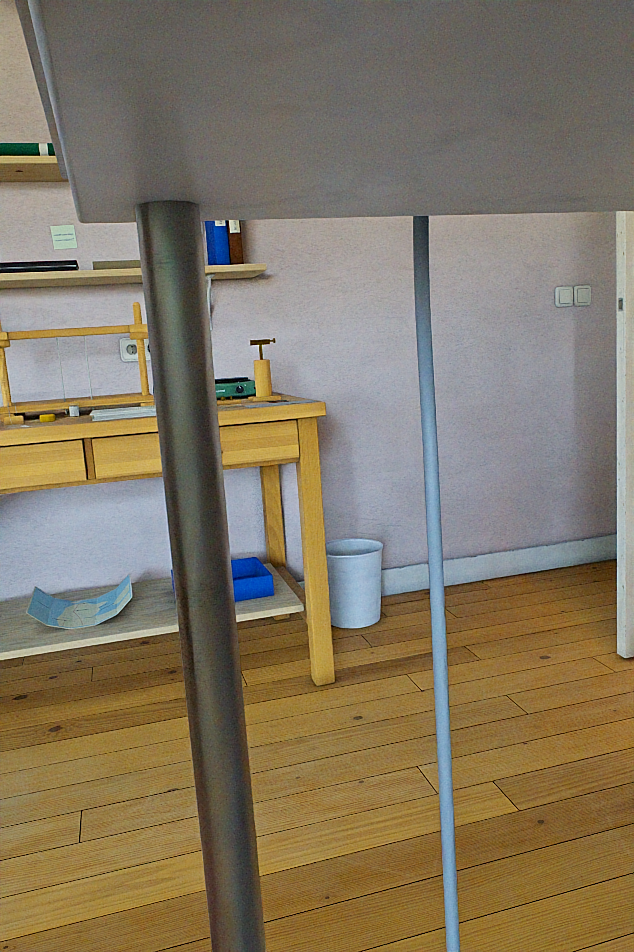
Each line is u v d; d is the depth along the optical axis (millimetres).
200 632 266
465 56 135
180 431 254
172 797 1737
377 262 2827
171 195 235
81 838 1610
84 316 2574
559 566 3217
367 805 1656
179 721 2097
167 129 166
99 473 1985
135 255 2591
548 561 3199
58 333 2193
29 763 1929
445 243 2890
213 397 260
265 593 2393
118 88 139
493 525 3122
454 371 2976
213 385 261
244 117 162
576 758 1782
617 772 1715
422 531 3038
